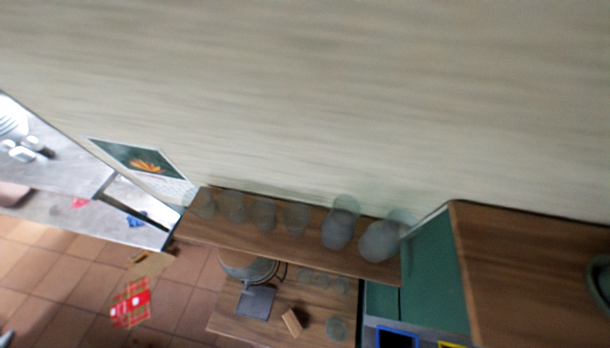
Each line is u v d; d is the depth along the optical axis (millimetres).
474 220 406
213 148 473
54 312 1632
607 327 314
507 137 290
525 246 379
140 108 405
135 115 428
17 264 1820
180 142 481
